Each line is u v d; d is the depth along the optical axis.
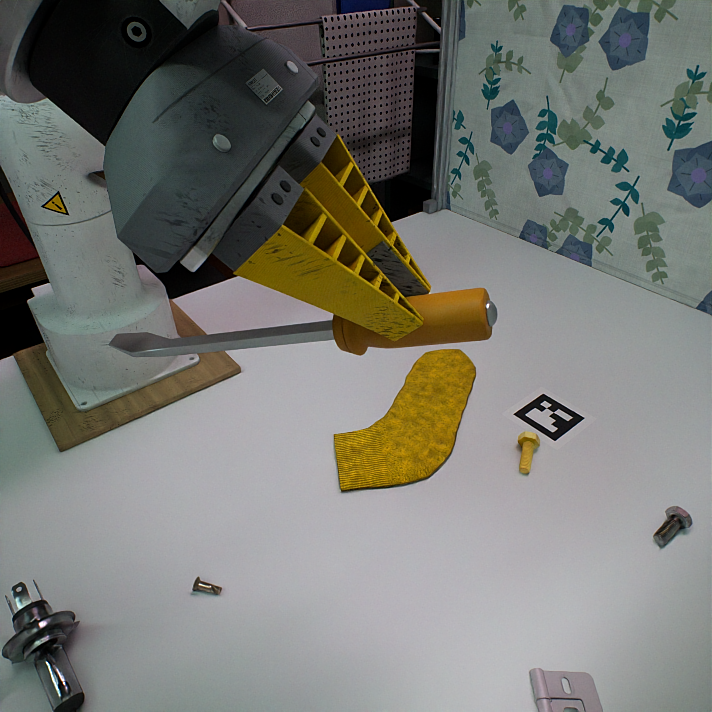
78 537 0.440
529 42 0.722
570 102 0.710
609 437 0.513
